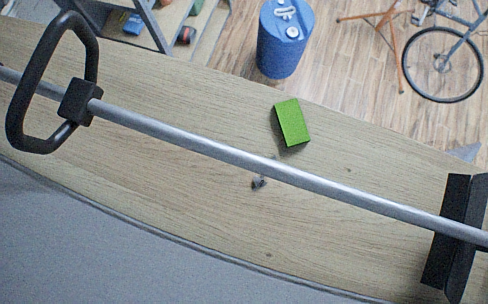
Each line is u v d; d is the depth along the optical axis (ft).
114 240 1.106
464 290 1.564
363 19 7.538
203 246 1.640
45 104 1.782
